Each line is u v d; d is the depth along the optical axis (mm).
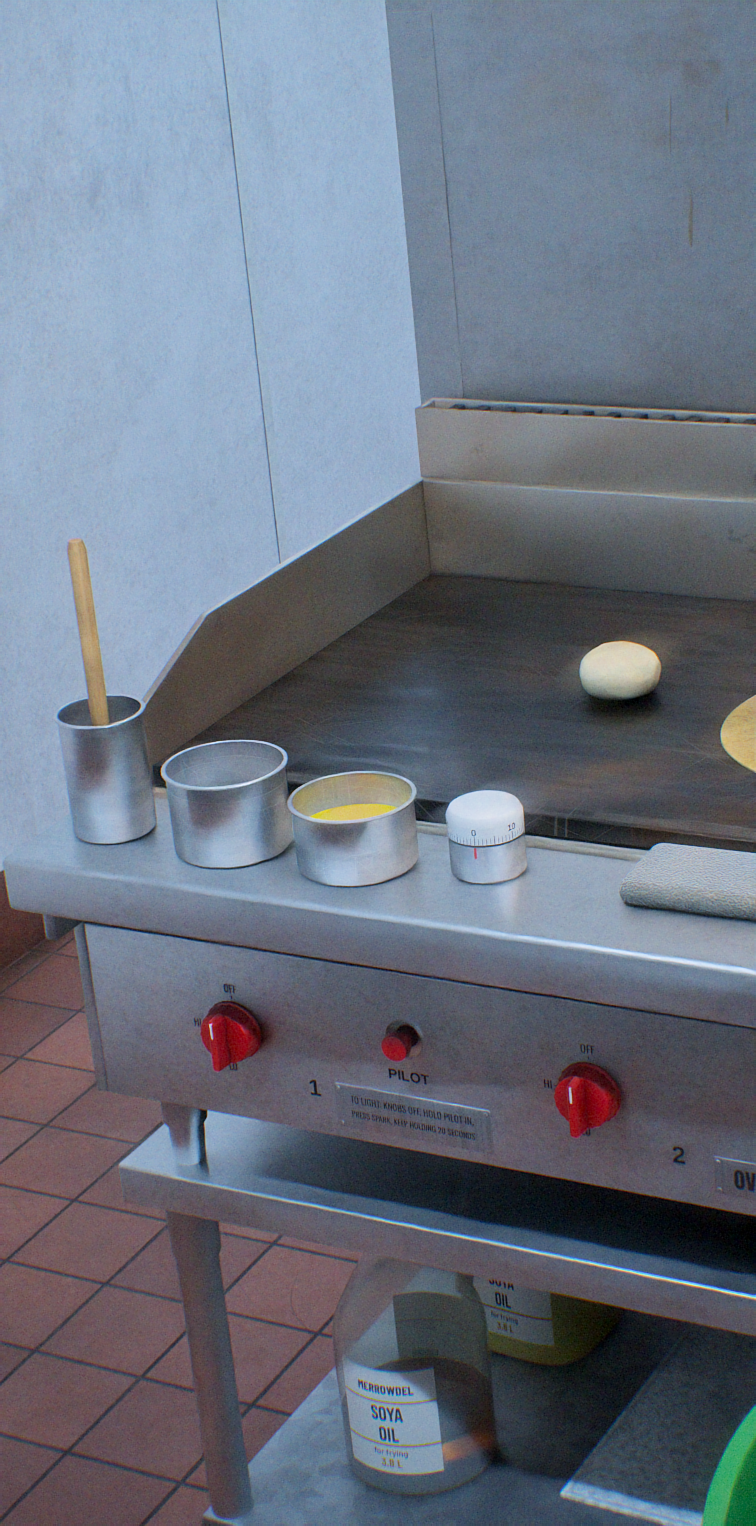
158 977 2417
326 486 4992
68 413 4266
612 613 2787
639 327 2807
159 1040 2445
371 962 2187
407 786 2255
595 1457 2751
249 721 2595
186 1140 2540
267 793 2259
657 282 2779
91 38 4216
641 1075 2210
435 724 2546
